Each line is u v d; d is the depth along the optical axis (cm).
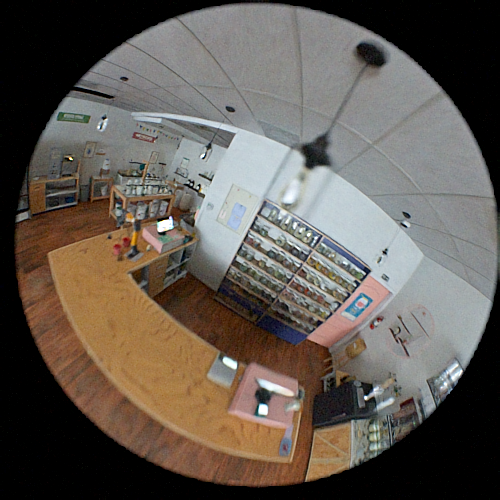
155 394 51.9
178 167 566.5
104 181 309.3
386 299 219.6
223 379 84.7
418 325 121.0
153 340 87.3
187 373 79.7
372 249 204.6
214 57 43.7
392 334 152.9
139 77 61.4
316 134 114.4
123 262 127.9
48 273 78.6
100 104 128.8
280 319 258.4
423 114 19.7
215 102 126.1
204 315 241.4
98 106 127.9
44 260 79.1
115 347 61.1
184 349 96.6
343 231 212.1
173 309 216.6
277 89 69.4
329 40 15.1
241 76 63.9
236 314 280.6
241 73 60.0
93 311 67.4
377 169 99.1
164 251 182.6
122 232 160.5
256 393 76.3
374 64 15.1
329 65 29.9
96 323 62.7
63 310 76.0
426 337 94.3
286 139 169.7
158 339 90.8
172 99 134.7
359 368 176.7
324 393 148.9
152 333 91.8
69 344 55.6
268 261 257.9
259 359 210.3
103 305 78.5
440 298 102.1
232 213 250.0
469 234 34.9
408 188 81.7
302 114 91.3
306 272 245.6
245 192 234.8
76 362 48.3
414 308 146.8
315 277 243.8
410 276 189.6
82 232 189.1
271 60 40.4
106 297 85.9
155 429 49.7
